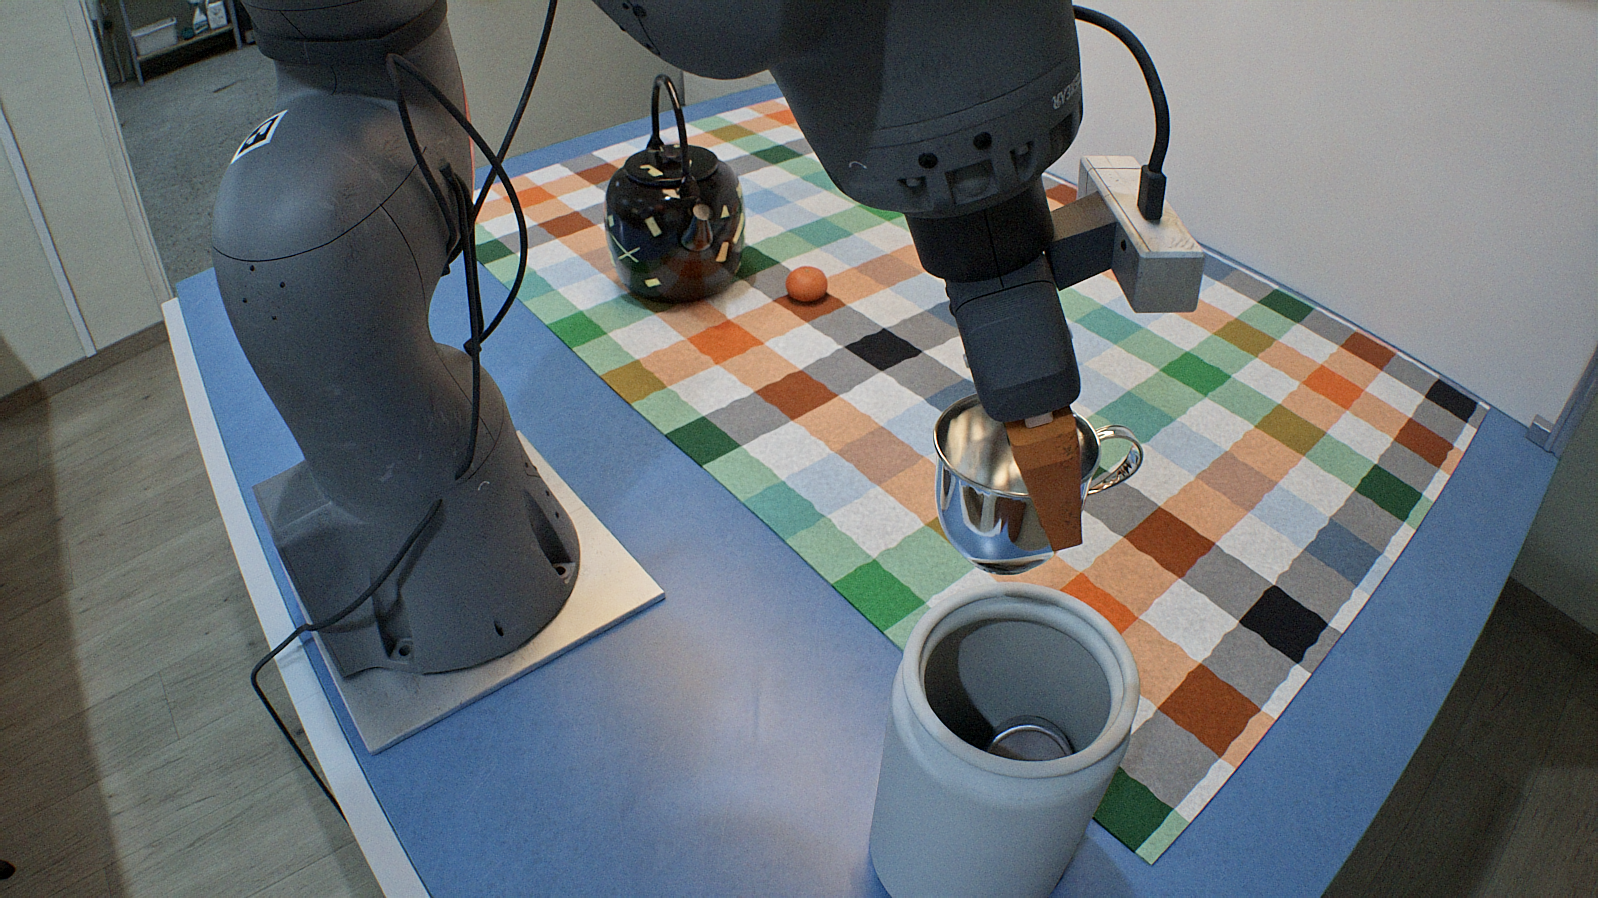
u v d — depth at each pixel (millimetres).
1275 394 1043
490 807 654
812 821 651
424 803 652
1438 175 987
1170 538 863
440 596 713
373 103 555
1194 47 1208
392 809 646
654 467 953
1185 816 635
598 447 978
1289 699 710
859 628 793
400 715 704
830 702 734
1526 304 946
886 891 607
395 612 732
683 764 689
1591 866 1194
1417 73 952
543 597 775
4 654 1563
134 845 1276
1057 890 600
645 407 1024
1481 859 1233
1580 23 765
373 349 566
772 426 998
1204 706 712
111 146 2111
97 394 2300
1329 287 1194
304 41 499
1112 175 360
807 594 823
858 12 246
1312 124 1111
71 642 1607
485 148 566
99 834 1281
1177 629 777
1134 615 791
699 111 1747
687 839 639
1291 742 681
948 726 641
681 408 1022
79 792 1339
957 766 474
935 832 506
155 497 1966
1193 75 1231
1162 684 732
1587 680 1492
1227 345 1123
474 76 2795
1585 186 828
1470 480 923
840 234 1335
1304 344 1129
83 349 2327
